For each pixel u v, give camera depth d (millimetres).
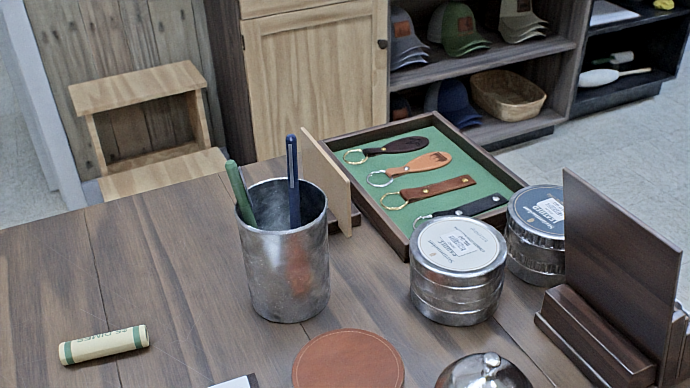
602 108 2770
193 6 2075
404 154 767
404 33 2171
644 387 474
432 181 718
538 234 547
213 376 509
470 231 552
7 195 2345
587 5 2249
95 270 617
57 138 2089
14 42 1879
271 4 1715
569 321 504
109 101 1897
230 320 559
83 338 521
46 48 1942
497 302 554
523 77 2632
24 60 1918
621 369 461
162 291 590
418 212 671
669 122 2684
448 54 2279
